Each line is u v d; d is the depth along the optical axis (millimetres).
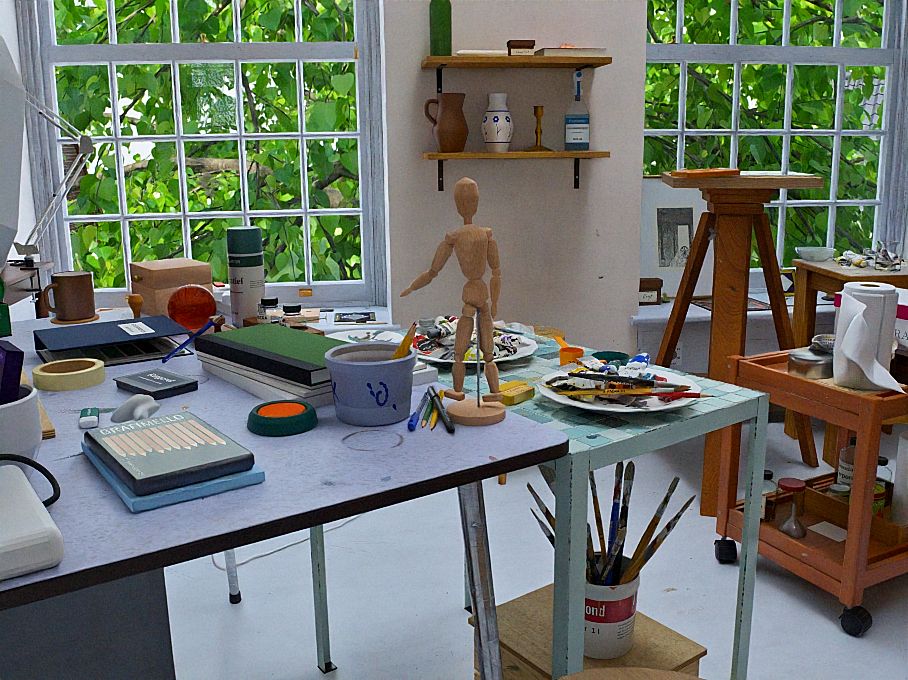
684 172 2413
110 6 3100
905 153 3513
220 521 787
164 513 805
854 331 1838
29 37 3006
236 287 1608
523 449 966
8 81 503
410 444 987
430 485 888
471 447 975
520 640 1414
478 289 1035
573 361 1427
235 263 1598
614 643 1349
